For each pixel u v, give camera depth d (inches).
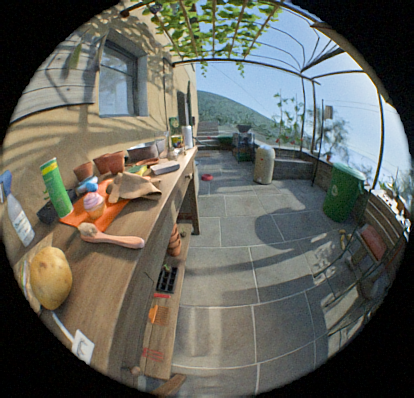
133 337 4.18
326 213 51.82
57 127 10.35
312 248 37.39
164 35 37.59
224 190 82.89
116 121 29.16
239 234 50.23
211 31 31.49
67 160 14.99
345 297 13.37
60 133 11.61
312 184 82.16
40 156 7.84
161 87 57.15
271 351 10.61
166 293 24.73
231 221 57.45
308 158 93.78
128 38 15.54
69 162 15.61
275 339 13.81
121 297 4.13
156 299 22.94
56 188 7.80
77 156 17.67
